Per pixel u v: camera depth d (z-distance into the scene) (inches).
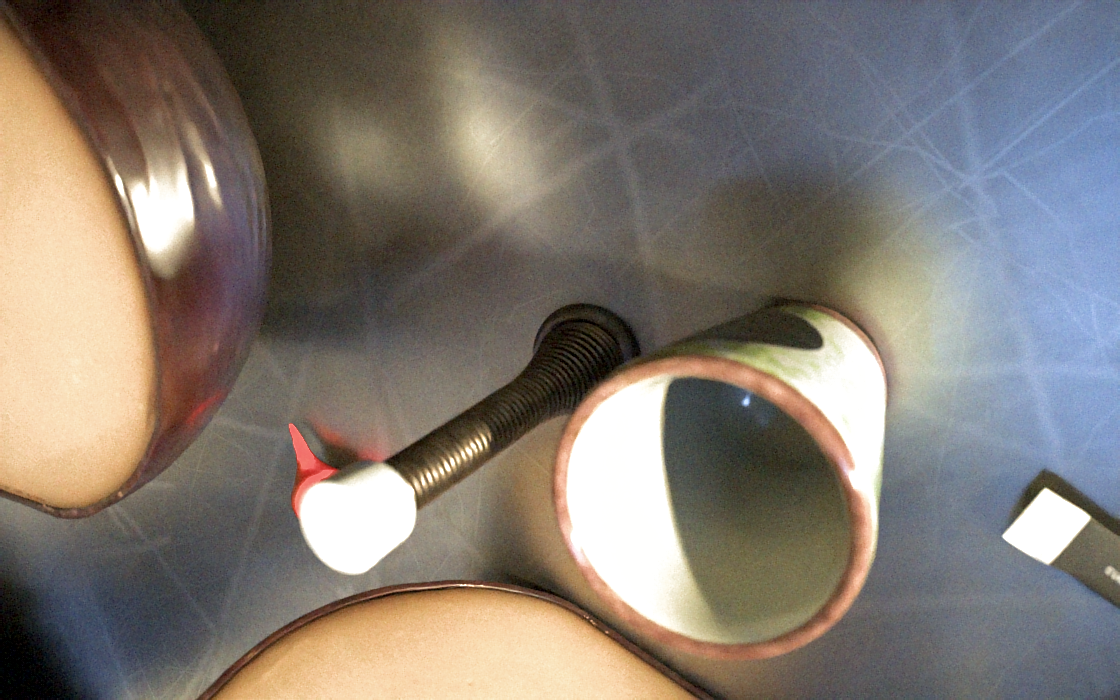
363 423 10.01
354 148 9.10
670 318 8.25
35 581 13.29
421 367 9.50
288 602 11.26
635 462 6.92
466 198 8.75
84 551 12.63
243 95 9.47
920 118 6.99
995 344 7.21
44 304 7.45
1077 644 7.58
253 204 7.81
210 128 7.30
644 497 6.93
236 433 10.84
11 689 14.33
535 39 8.05
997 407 7.33
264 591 11.38
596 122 8.03
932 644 8.09
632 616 6.36
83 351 7.48
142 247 6.67
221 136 7.43
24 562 13.27
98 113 6.46
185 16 7.85
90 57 6.53
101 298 7.09
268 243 8.32
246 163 7.75
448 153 8.70
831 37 7.09
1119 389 6.95
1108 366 6.93
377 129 8.94
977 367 7.31
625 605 6.38
